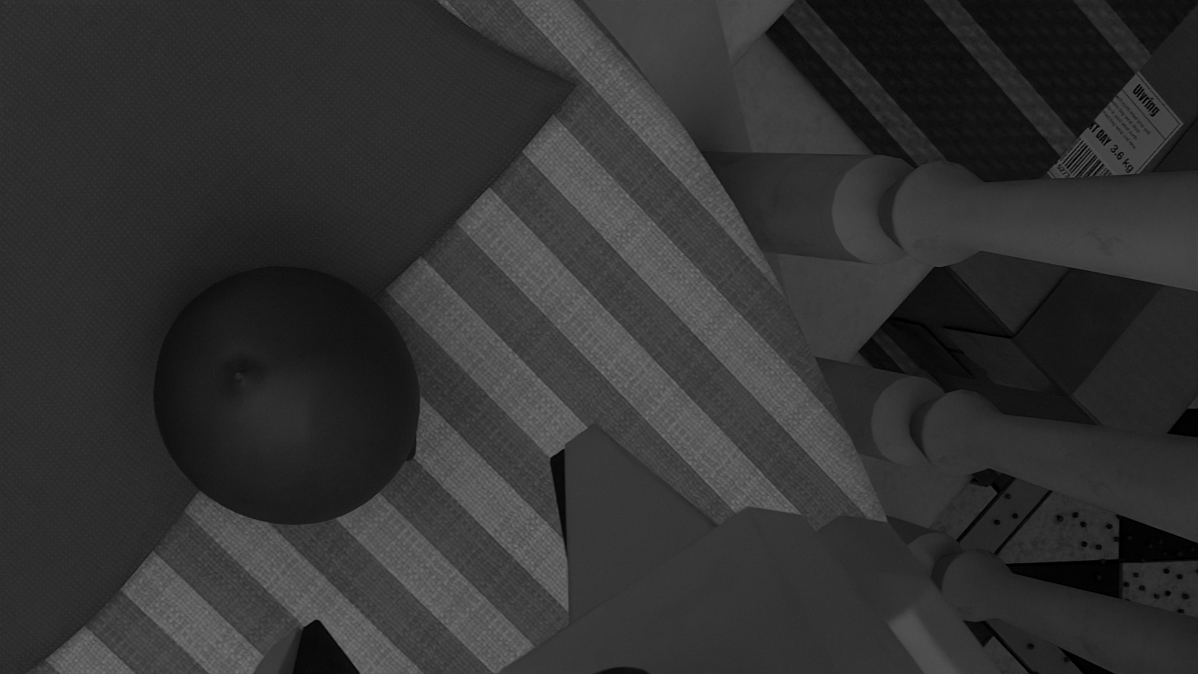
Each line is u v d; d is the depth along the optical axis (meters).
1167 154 1.133
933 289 1.150
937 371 1.249
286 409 0.419
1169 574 1.569
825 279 1.023
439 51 0.499
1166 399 1.145
